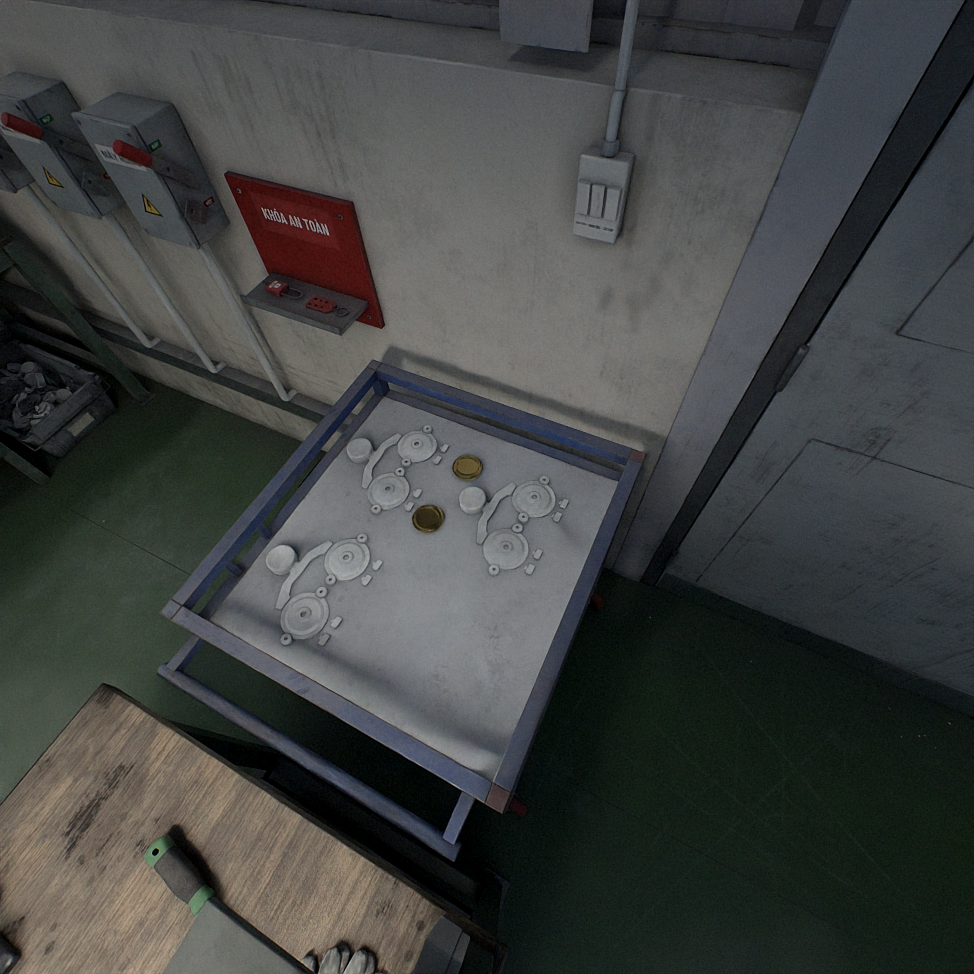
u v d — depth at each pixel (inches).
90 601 72.27
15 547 77.54
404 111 33.57
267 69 35.67
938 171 24.18
